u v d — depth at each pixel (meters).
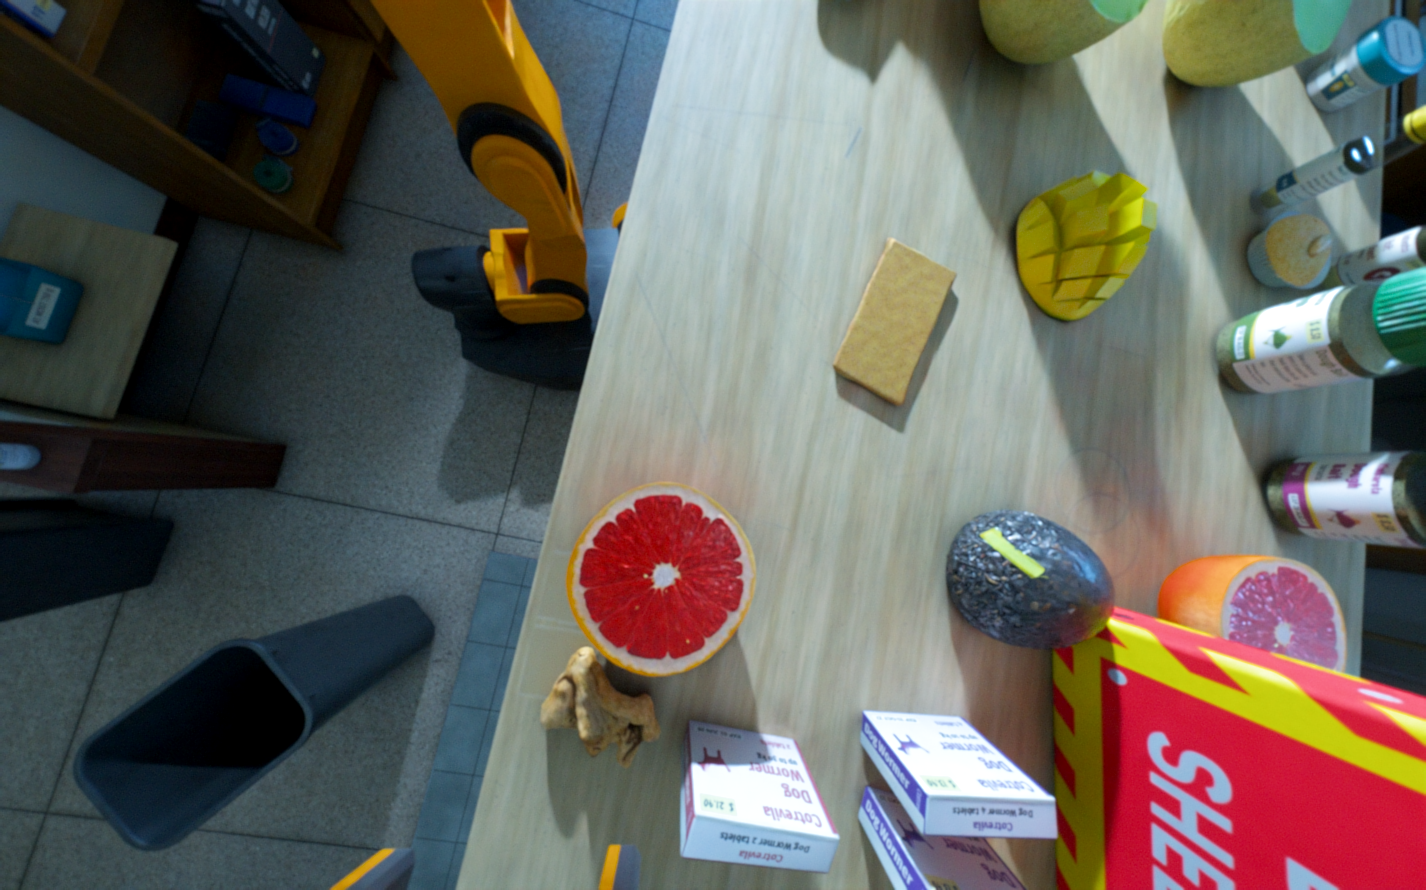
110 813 0.571
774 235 0.244
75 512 0.871
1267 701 0.155
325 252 1.017
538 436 1.045
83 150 0.790
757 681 0.223
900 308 0.245
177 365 0.958
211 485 0.834
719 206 0.241
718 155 0.244
